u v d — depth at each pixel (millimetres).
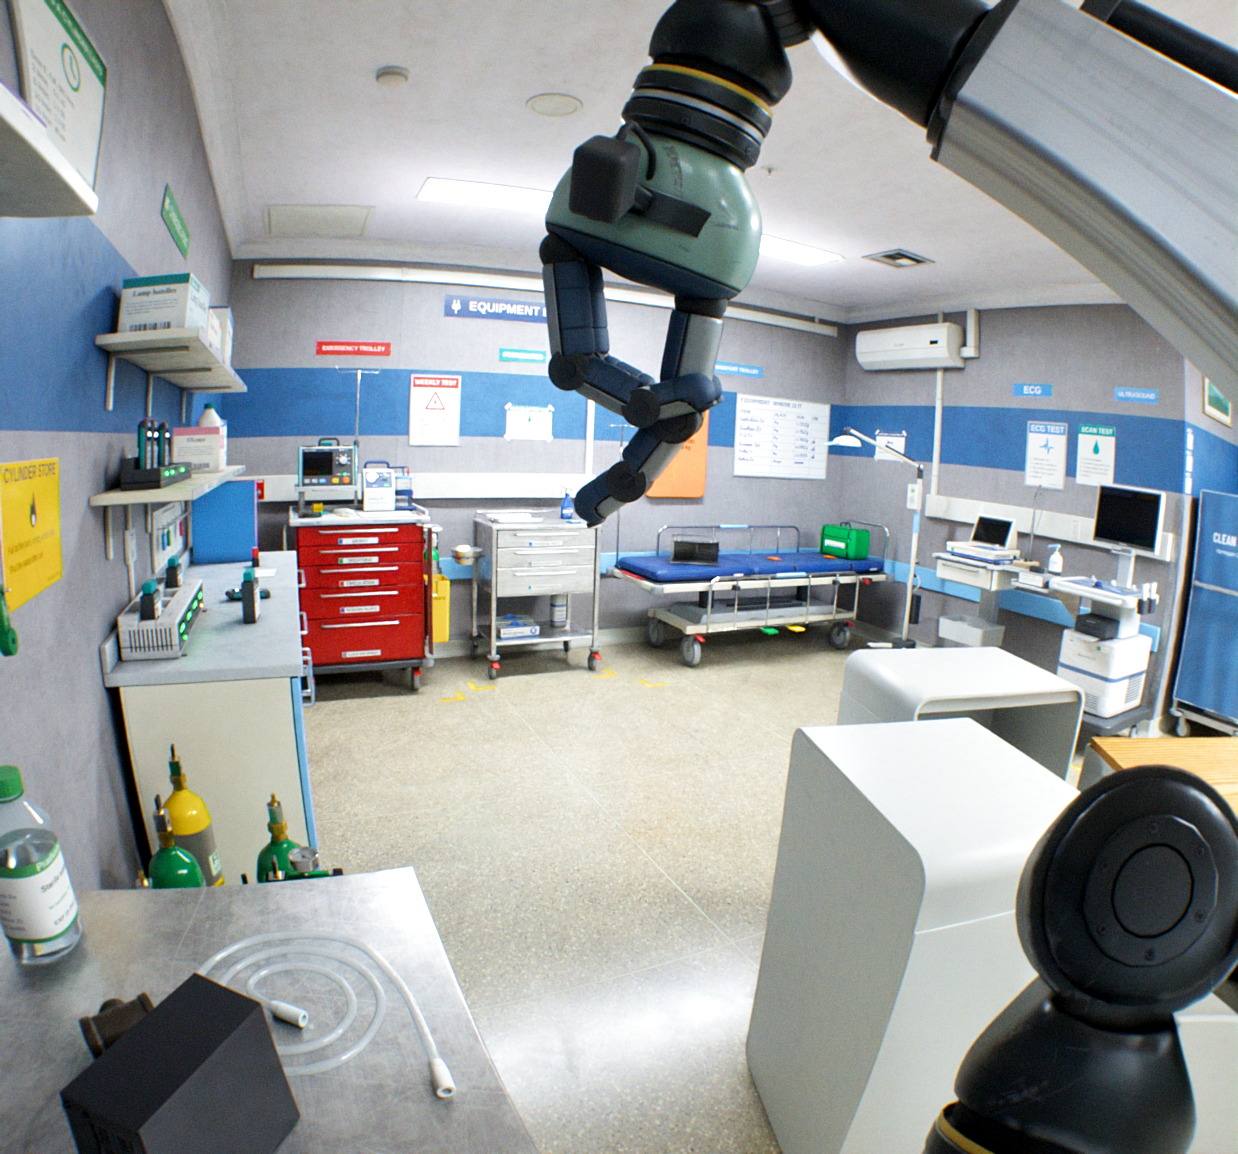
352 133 2318
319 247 3812
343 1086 456
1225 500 3007
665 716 3798
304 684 3953
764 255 4157
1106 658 3161
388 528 3698
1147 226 182
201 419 2326
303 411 4012
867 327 5406
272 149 2341
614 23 1612
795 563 4930
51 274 826
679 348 286
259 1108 368
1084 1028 116
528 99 2147
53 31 726
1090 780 1446
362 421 4181
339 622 3671
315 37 1529
